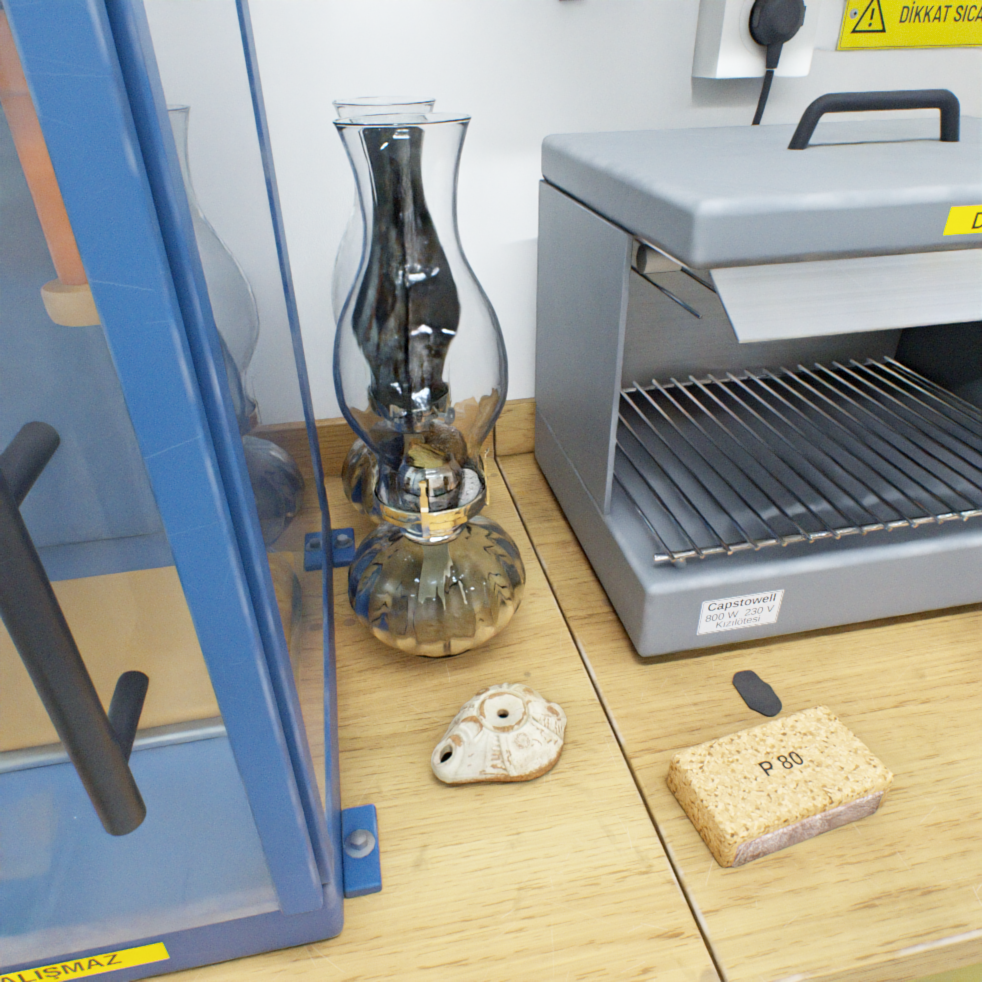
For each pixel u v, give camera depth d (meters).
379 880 0.382
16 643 0.173
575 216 0.531
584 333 0.543
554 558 0.630
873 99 0.482
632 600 0.509
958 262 0.381
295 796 0.284
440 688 0.505
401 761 0.454
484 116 0.629
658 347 0.713
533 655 0.531
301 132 0.608
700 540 0.520
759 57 0.604
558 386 0.631
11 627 0.170
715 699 0.492
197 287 0.194
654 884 0.385
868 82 0.679
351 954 0.358
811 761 0.414
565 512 0.658
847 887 0.382
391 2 0.574
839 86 0.676
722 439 0.648
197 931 0.336
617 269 0.462
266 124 0.490
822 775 0.406
